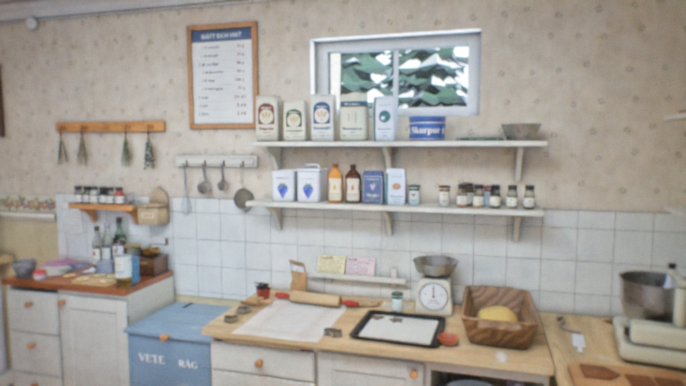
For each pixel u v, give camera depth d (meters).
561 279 2.338
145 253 2.802
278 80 2.636
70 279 2.730
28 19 3.004
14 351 2.794
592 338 2.050
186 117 2.808
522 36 2.290
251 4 2.636
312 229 2.657
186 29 2.733
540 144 2.107
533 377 1.869
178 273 2.914
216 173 2.791
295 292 2.495
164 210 2.841
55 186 3.108
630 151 2.214
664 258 2.211
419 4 2.401
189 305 2.785
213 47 2.708
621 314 2.282
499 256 2.405
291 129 2.483
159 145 2.874
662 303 1.827
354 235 2.596
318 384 2.094
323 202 2.497
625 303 1.934
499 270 2.412
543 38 2.266
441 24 2.382
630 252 2.247
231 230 2.791
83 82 2.976
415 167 2.482
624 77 2.193
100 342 2.630
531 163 2.332
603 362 1.827
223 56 2.697
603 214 2.262
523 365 1.817
